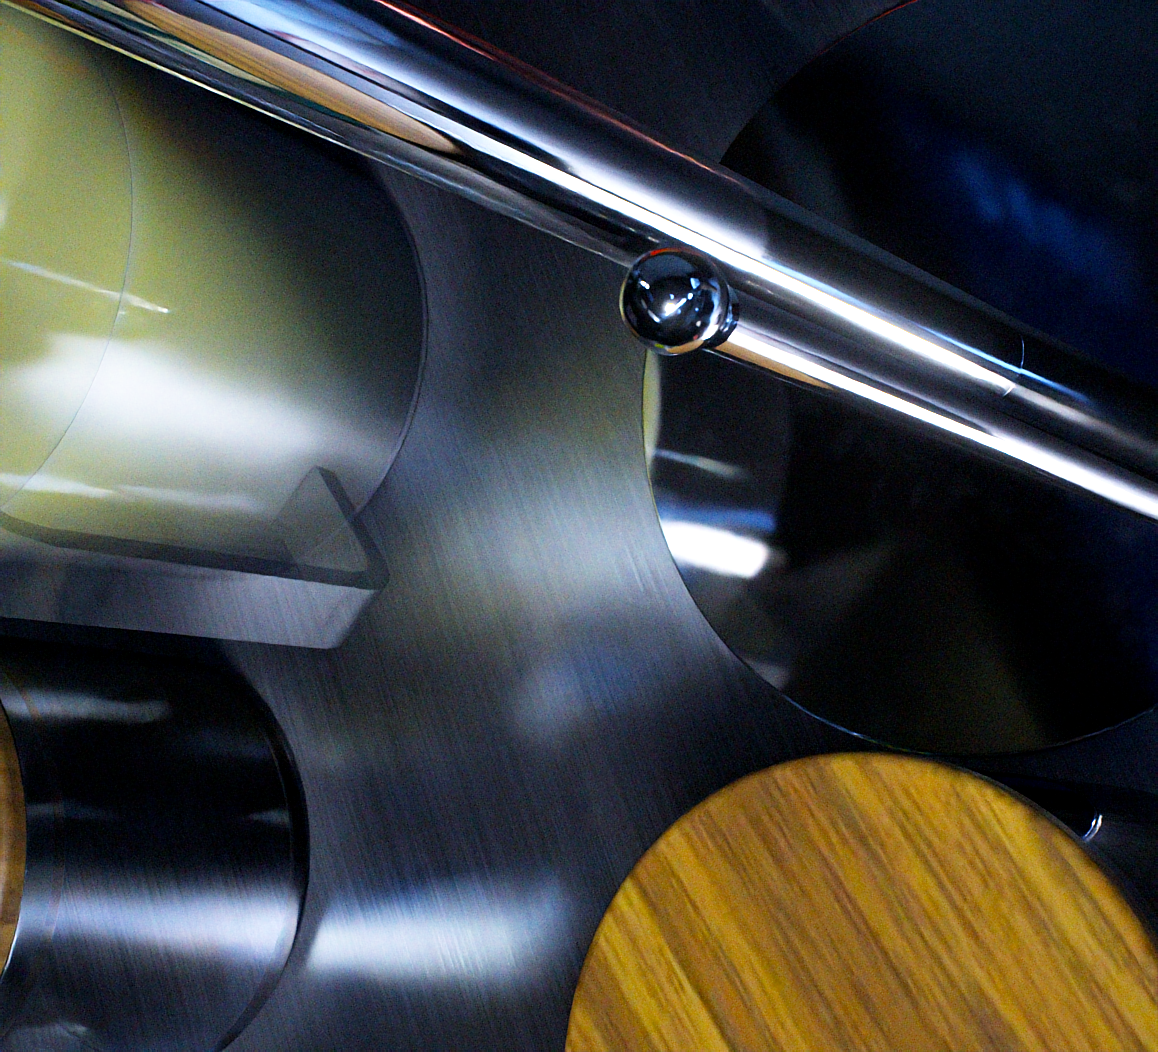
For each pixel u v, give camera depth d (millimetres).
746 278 366
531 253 532
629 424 507
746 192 360
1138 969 317
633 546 501
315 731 550
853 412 467
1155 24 440
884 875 343
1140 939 318
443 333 545
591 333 518
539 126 313
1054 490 438
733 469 483
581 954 493
